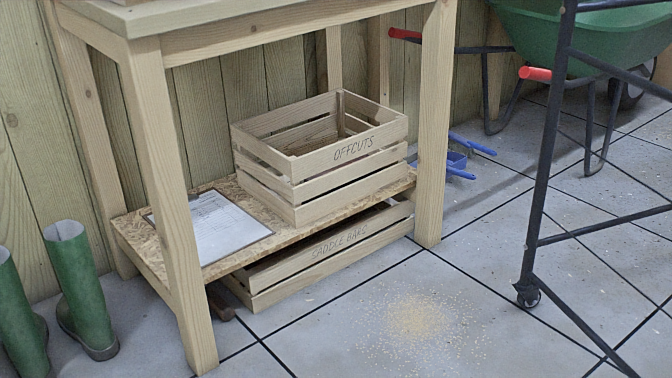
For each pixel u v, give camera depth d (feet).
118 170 5.478
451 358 4.743
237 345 4.944
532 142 7.937
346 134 6.306
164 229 3.942
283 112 5.762
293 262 5.311
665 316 5.045
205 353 4.602
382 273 5.693
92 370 4.748
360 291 5.479
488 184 7.040
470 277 5.596
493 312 5.177
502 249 5.948
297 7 3.944
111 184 5.238
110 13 3.321
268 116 5.668
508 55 8.593
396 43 7.086
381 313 5.219
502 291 5.408
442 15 4.802
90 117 4.887
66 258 4.260
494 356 4.743
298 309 5.298
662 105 8.856
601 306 5.186
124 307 5.389
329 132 5.952
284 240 4.986
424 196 5.737
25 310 4.245
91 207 5.449
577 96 9.242
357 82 6.935
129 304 5.423
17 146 4.826
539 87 9.450
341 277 5.661
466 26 7.763
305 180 5.388
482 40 8.092
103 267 5.770
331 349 4.873
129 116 5.342
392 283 5.560
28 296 5.389
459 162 7.253
